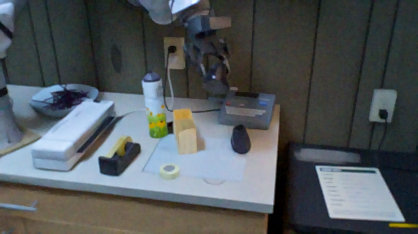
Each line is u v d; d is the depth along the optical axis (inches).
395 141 60.13
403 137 59.61
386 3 52.21
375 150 60.96
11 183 46.61
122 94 65.41
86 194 45.04
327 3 53.63
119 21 60.60
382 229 45.55
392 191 51.83
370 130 60.15
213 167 45.70
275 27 56.34
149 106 50.14
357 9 53.22
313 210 48.62
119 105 61.54
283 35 56.60
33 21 63.48
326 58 56.81
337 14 53.98
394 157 59.13
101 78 65.48
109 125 55.57
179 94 63.90
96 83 66.12
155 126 51.06
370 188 52.44
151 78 48.87
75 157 46.27
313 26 55.26
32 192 46.57
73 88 65.07
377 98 56.72
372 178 54.43
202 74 42.27
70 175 44.79
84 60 64.68
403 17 52.52
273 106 56.49
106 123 52.65
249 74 60.10
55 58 65.65
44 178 44.44
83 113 52.25
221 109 55.96
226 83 42.09
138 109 59.69
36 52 65.81
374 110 57.56
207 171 44.99
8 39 44.34
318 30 55.36
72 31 62.88
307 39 56.18
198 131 53.70
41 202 46.98
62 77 66.88
